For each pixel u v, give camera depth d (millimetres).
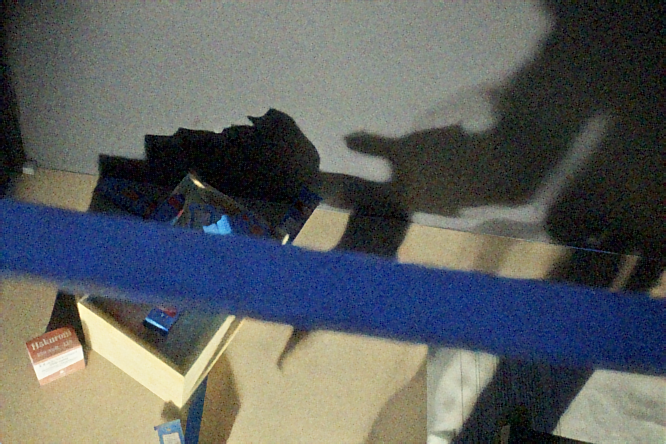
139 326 1030
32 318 1160
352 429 1090
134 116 1163
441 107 1046
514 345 341
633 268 1264
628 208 1170
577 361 344
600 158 1082
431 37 944
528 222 1241
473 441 1087
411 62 984
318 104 1079
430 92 1025
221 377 1125
